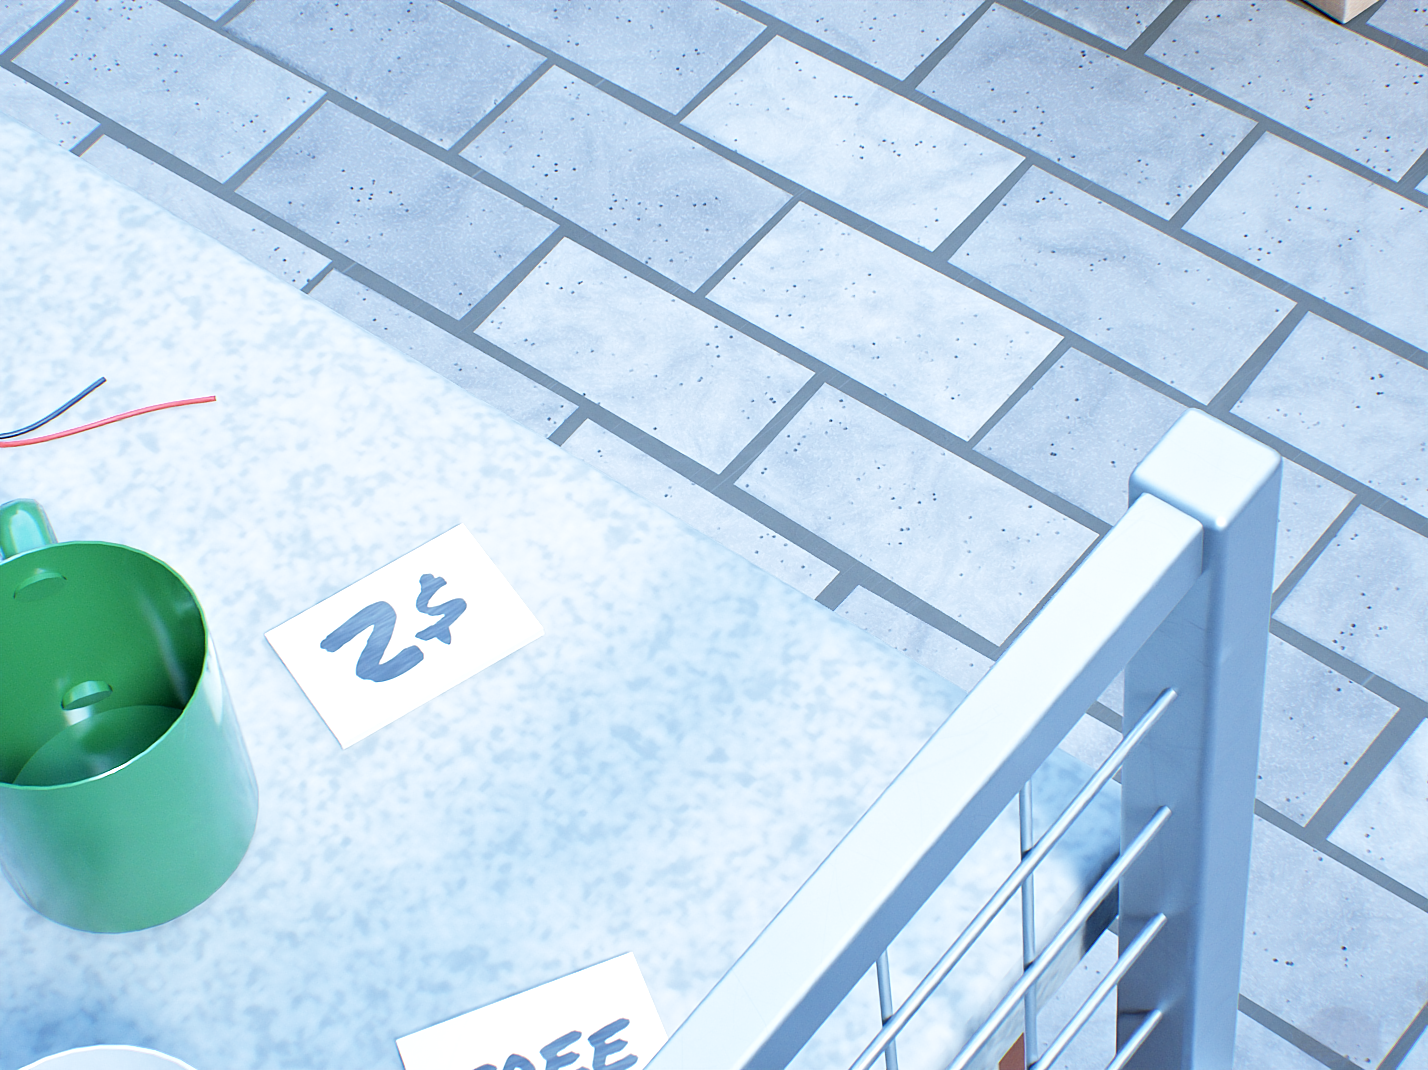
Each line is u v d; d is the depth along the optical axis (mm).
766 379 2015
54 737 926
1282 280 2026
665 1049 638
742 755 910
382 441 985
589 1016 863
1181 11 2166
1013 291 2038
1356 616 1877
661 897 886
